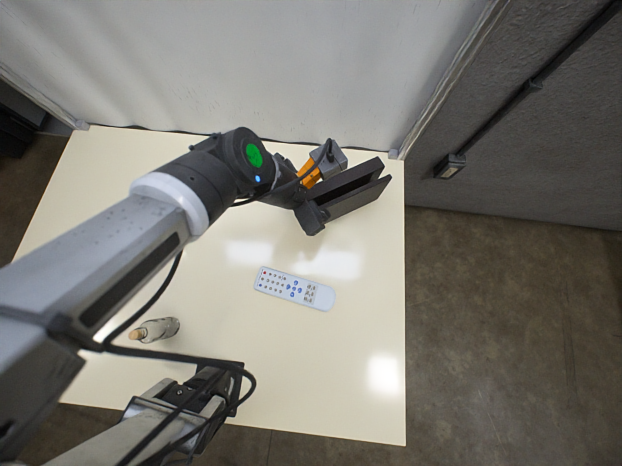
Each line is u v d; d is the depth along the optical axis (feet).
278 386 1.383
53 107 1.693
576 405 3.542
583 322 3.873
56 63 1.382
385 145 1.774
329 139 0.877
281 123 1.662
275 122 1.664
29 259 0.350
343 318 1.490
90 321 0.357
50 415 3.492
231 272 1.570
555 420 3.488
